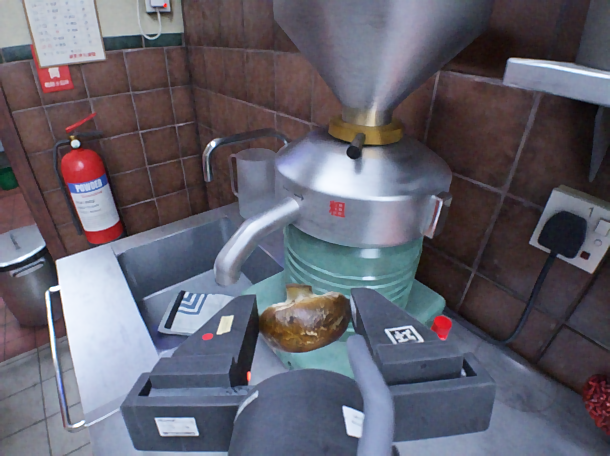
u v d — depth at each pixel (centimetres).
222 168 129.7
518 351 51.4
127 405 11.6
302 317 18.0
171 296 84.6
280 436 8.5
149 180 136.6
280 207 34.7
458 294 58.4
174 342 72.0
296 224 36.9
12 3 82.4
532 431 39.9
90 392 44.3
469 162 48.9
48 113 102.4
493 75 41.7
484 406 11.7
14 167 101.5
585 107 34.2
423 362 12.4
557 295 43.7
